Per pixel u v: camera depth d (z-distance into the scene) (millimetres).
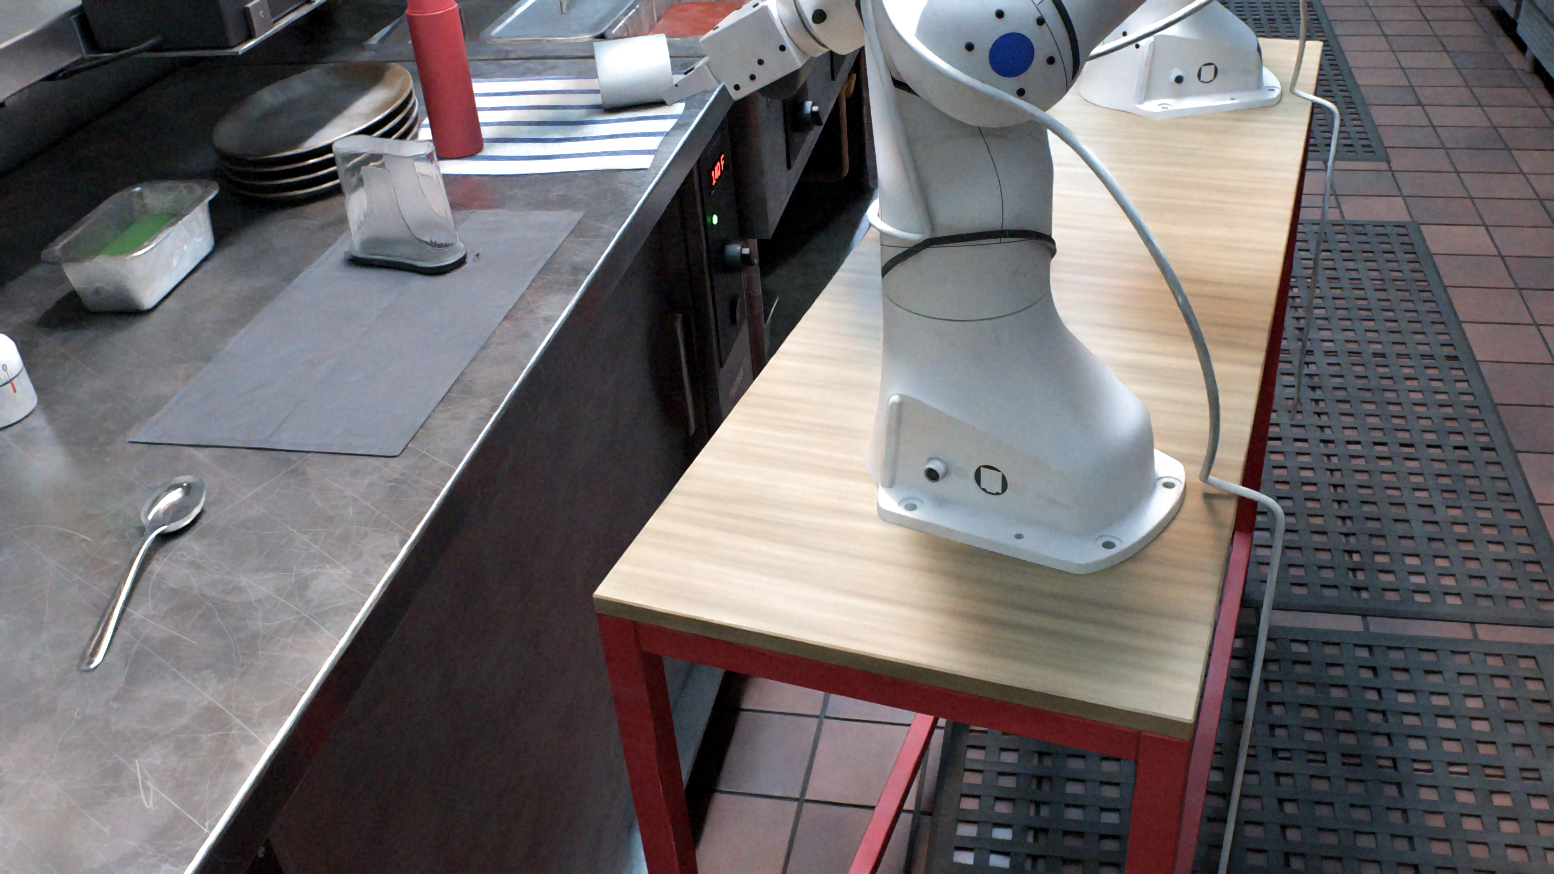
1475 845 1699
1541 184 3287
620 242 1254
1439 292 2869
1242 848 1723
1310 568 2164
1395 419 2499
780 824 1824
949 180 817
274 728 748
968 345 859
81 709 771
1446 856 1683
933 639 817
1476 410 2503
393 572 860
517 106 1572
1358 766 1829
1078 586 847
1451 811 1741
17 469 995
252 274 1247
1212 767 1841
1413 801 1760
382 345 1108
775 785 1882
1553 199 3216
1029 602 838
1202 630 805
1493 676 1941
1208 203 1293
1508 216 3156
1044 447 854
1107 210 1297
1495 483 2315
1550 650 1967
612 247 1237
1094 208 1303
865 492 947
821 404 1047
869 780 1876
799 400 1054
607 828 1467
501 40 1788
